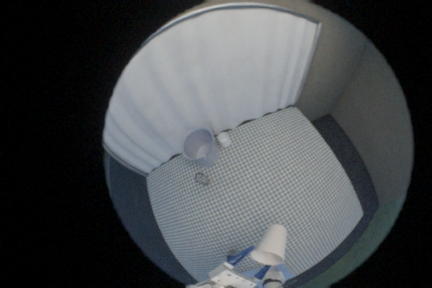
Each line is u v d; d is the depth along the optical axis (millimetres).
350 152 1628
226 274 119
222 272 121
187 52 265
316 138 869
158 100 361
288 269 403
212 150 623
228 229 559
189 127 633
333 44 488
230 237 535
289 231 563
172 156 796
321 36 411
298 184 704
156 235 807
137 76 163
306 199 658
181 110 496
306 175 732
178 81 362
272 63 532
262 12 199
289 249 500
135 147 411
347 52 584
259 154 789
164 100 388
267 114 1047
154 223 917
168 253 687
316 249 479
